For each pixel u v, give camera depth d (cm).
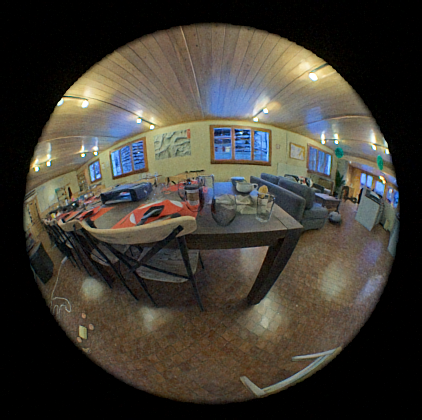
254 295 58.7
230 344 39.4
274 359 19.7
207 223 39.4
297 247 117.4
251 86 99.7
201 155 336.8
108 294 60.0
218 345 39.3
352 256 65.0
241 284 86.3
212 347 38.0
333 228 136.6
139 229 20.7
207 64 54.4
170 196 74.2
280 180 186.1
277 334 38.2
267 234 34.0
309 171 332.1
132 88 66.0
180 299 74.1
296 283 73.9
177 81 86.2
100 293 56.5
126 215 48.5
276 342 32.4
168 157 337.1
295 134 279.5
